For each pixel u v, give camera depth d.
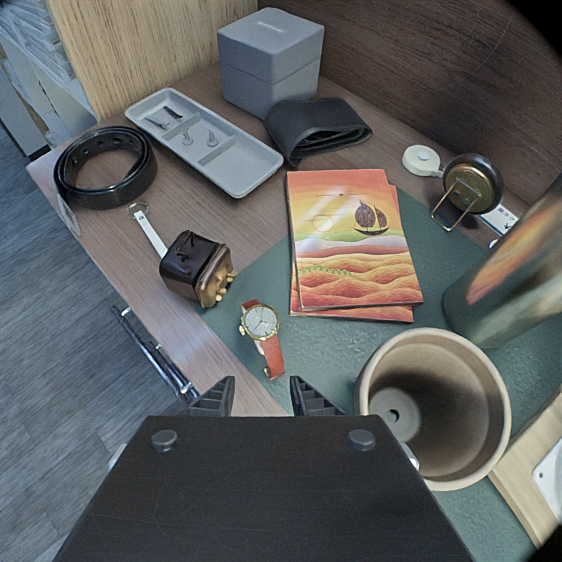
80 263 1.435
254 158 0.467
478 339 0.323
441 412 0.282
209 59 0.598
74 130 0.918
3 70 1.272
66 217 0.384
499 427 0.219
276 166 0.433
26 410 1.154
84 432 1.120
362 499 0.057
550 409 0.291
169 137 0.486
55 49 0.563
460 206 0.408
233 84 0.495
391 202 0.406
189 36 0.538
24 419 1.139
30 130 1.606
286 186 0.431
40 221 1.551
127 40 0.473
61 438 1.111
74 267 1.426
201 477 0.064
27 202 1.612
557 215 0.199
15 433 1.116
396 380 0.309
